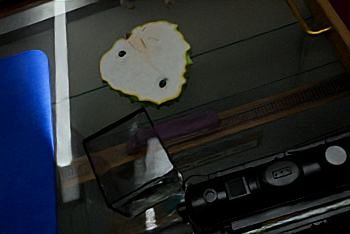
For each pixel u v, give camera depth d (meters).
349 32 0.429
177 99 0.437
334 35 0.444
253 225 0.354
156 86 0.422
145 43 0.452
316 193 0.318
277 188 0.312
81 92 0.825
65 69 0.741
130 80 0.432
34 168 0.460
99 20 0.649
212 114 0.629
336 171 0.310
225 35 0.783
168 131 0.630
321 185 0.321
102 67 0.448
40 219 0.430
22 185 0.453
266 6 0.735
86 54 0.718
